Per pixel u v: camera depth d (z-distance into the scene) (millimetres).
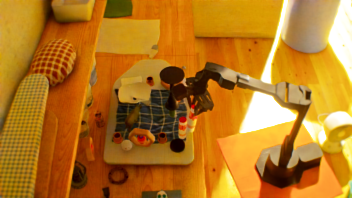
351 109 2825
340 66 3162
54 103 1101
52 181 922
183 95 1281
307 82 3021
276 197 1478
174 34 2056
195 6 3152
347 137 2494
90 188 1419
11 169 808
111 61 1906
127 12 2187
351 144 2596
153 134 1559
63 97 1117
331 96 2918
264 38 3395
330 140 2476
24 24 1151
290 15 3151
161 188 1399
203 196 1405
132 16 2168
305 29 3103
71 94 1126
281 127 1723
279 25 3537
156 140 1538
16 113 921
